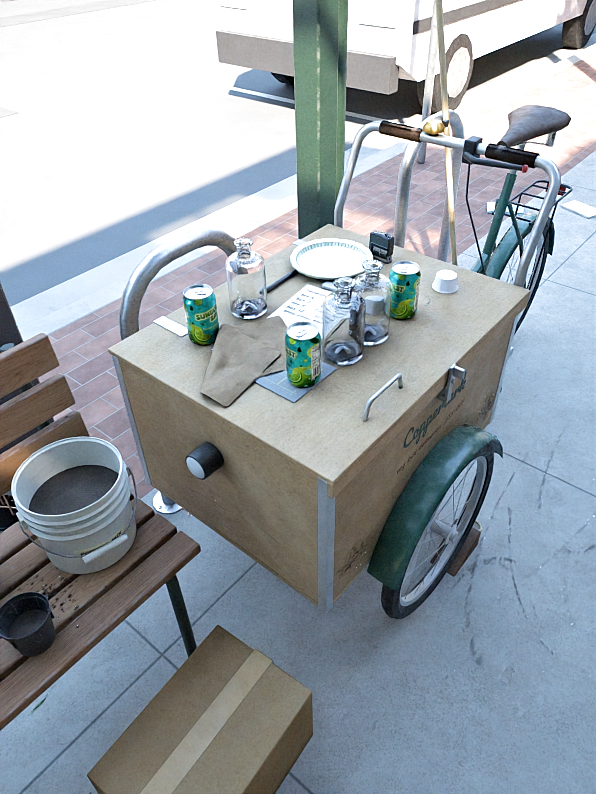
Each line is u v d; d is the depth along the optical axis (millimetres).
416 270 1307
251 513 1276
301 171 1837
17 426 1226
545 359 2481
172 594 1305
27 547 1275
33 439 1265
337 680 1513
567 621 1620
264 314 1391
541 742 1399
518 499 1935
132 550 1263
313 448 1064
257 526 1289
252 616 1647
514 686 1495
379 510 1292
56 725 1447
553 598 1672
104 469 1271
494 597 1677
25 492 1192
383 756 1383
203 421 1202
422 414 1258
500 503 1924
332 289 1449
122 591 1192
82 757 1394
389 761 1375
